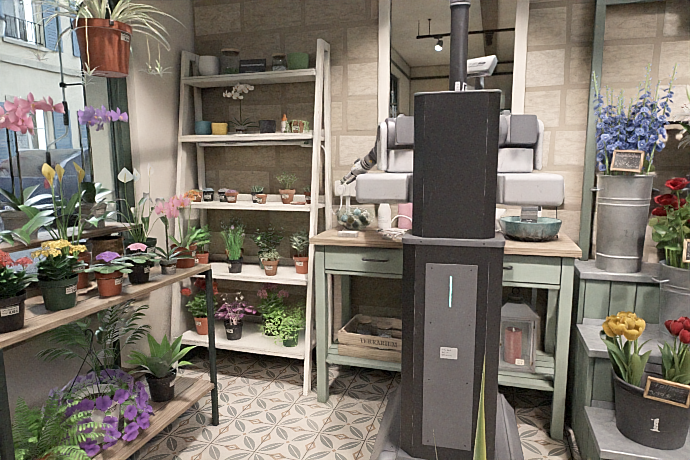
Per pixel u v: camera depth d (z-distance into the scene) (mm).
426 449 1367
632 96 2094
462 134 1239
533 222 2085
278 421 2094
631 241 1914
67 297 1365
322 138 2451
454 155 1252
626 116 2015
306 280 2332
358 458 1830
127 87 2282
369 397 2303
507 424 1595
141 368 2369
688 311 1679
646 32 2045
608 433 1605
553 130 2209
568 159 2205
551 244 1934
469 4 1371
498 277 1275
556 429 1943
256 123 2654
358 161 2117
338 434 1992
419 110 1272
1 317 1167
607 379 1750
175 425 2066
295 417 2126
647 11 2033
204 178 2761
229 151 2729
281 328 2459
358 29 2411
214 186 2792
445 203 1275
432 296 1296
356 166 2093
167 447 1907
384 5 2319
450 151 1253
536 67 2191
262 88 2611
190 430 2027
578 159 2193
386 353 2182
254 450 1884
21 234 1334
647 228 2148
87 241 1917
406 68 2348
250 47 2599
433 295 1295
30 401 1811
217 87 2691
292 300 2744
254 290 2810
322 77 2346
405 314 1353
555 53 2160
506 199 1352
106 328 1983
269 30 2555
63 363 1946
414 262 1299
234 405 2234
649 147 1919
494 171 1256
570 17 2123
